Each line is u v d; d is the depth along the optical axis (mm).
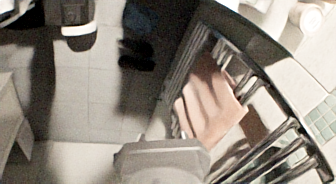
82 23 533
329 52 195
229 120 389
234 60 478
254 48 388
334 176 183
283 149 256
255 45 382
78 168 1470
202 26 501
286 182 252
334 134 224
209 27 477
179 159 171
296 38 232
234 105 356
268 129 381
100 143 1707
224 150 550
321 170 202
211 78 422
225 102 377
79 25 554
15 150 1208
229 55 381
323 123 243
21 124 1052
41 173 1269
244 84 343
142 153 182
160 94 1291
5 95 696
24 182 1172
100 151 1651
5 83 653
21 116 981
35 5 359
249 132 445
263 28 223
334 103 214
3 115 728
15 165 1188
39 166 1303
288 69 301
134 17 655
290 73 299
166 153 180
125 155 184
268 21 207
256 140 421
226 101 373
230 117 382
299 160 310
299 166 227
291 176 241
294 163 315
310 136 220
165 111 1156
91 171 1511
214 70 413
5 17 174
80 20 511
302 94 280
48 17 448
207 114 460
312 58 236
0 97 642
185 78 651
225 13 481
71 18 466
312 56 234
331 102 220
